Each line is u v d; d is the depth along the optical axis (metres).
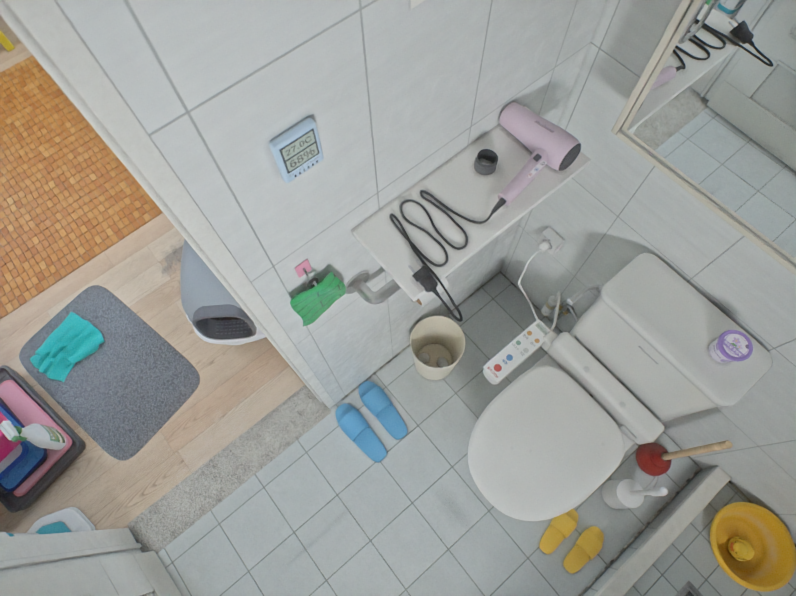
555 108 1.287
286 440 1.983
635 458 1.923
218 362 2.121
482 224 1.034
